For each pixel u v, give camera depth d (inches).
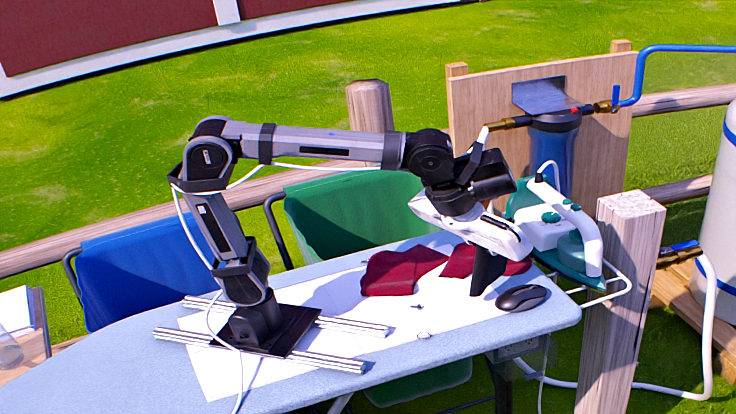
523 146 75.88
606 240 57.10
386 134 37.83
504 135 73.73
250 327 46.16
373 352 49.00
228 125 36.60
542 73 69.33
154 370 47.97
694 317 93.70
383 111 71.28
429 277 54.44
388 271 54.57
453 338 49.89
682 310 94.66
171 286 70.55
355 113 70.86
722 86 89.18
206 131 35.92
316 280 54.40
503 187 40.49
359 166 75.79
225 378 47.27
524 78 69.00
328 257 76.36
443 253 56.48
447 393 90.98
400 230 77.66
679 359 94.34
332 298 52.87
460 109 69.04
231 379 47.20
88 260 63.81
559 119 68.63
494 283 53.99
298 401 46.24
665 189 99.01
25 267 66.22
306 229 72.56
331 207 71.94
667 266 61.64
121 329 50.97
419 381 78.16
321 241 74.56
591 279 54.05
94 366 48.29
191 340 48.97
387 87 69.91
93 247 63.49
